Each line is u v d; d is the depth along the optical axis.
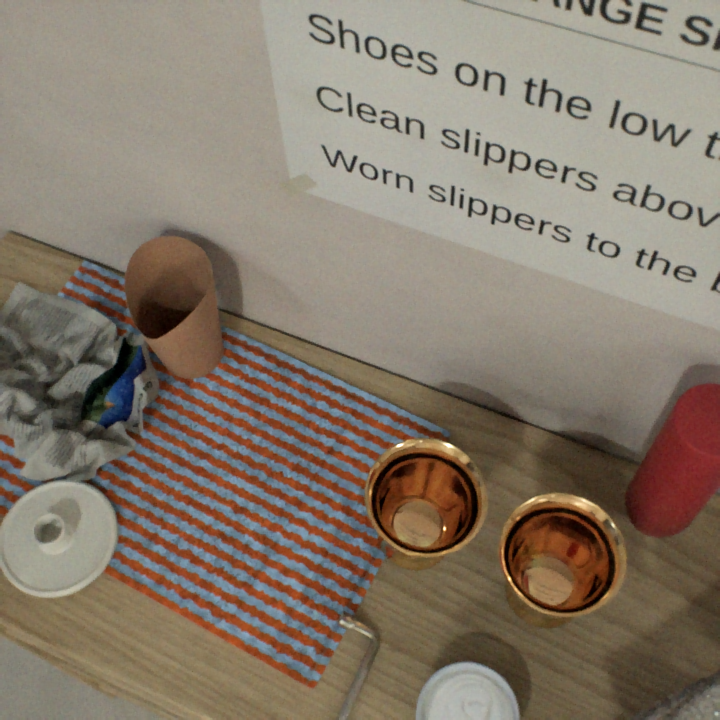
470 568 0.776
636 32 0.446
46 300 0.901
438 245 0.663
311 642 0.749
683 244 0.557
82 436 0.808
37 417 0.813
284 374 0.858
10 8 0.635
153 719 1.610
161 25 0.585
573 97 0.496
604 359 0.699
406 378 0.863
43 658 1.317
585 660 0.739
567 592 0.749
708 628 0.748
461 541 0.687
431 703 0.705
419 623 0.757
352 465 0.816
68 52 0.650
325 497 0.803
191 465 0.821
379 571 0.777
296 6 0.523
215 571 0.777
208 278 0.804
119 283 0.909
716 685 0.624
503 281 0.667
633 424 0.763
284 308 0.845
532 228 0.602
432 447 0.718
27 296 0.906
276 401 0.846
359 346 0.848
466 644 0.748
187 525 0.796
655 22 0.437
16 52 0.676
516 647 0.746
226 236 0.778
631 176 0.527
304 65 0.561
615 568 0.676
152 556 0.785
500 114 0.528
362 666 0.735
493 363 0.773
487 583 0.769
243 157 0.670
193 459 0.823
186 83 0.625
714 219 0.529
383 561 0.781
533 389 0.782
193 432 0.835
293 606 0.762
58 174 0.807
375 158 0.608
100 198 0.813
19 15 0.637
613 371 0.708
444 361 0.805
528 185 0.569
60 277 0.918
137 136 0.704
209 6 0.553
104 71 0.652
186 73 0.616
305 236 0.726
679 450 0.611
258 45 0.564
